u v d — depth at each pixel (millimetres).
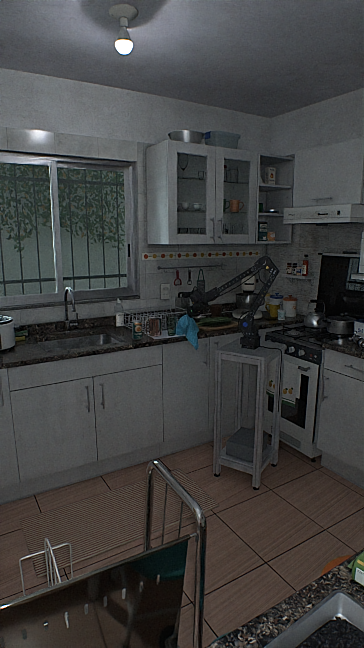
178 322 2775
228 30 1958
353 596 880
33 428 2301
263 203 3586
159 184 2828
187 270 3326
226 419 3071
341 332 2781
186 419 2869
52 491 2483
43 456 2363
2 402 2141
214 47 2148
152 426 2729
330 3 1693
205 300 2536
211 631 1571
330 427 2593
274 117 3445
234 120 3300
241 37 2030
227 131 3285
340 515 2255
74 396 2397
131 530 2138
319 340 2737
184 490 1140
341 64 2333
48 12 1770
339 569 959
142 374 2613
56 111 2584
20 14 1777
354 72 2444
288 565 1906
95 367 2434
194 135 2801
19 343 2518
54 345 2720
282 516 2258
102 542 2047
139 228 3037
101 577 947
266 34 1993
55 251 2805
